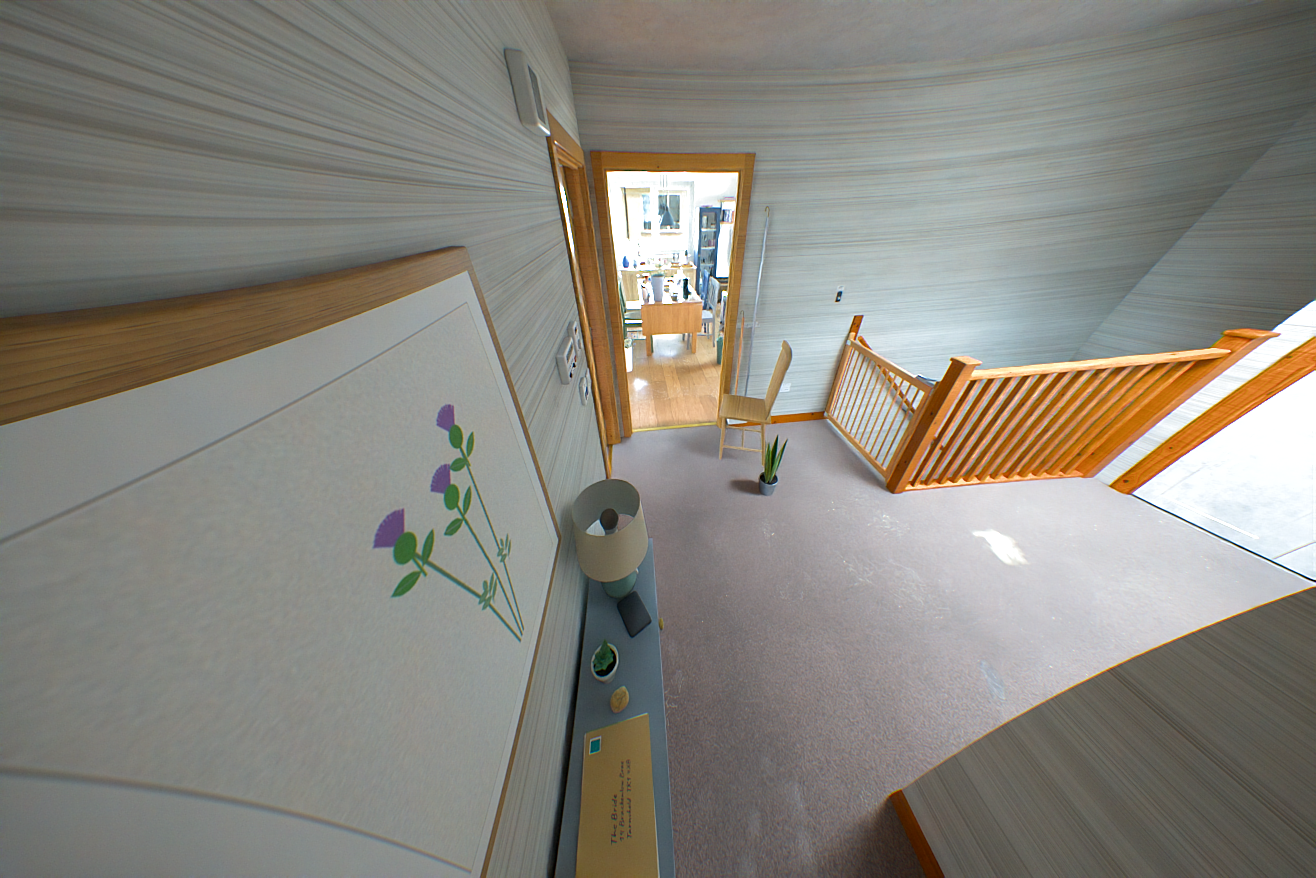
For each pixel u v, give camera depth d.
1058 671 1.644
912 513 2.348
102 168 0.185
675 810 1.250
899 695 1.522
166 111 0.208
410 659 0.298
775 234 2.329
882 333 2.905
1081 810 0.767
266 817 0.208
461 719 0.368
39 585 0.147
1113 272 2.932
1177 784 0.645
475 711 0.393
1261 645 0.552
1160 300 2.934
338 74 0.314
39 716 0.148
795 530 2.217
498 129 0.661
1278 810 0.574
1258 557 2.198
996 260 2.705
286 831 0.217
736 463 2.777
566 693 0.829
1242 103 2.438
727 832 1.216
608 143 1.935
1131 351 3.061
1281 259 2.570
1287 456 2.103
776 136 2.039
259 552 0.198
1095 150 2.410
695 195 5.917
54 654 0.149
